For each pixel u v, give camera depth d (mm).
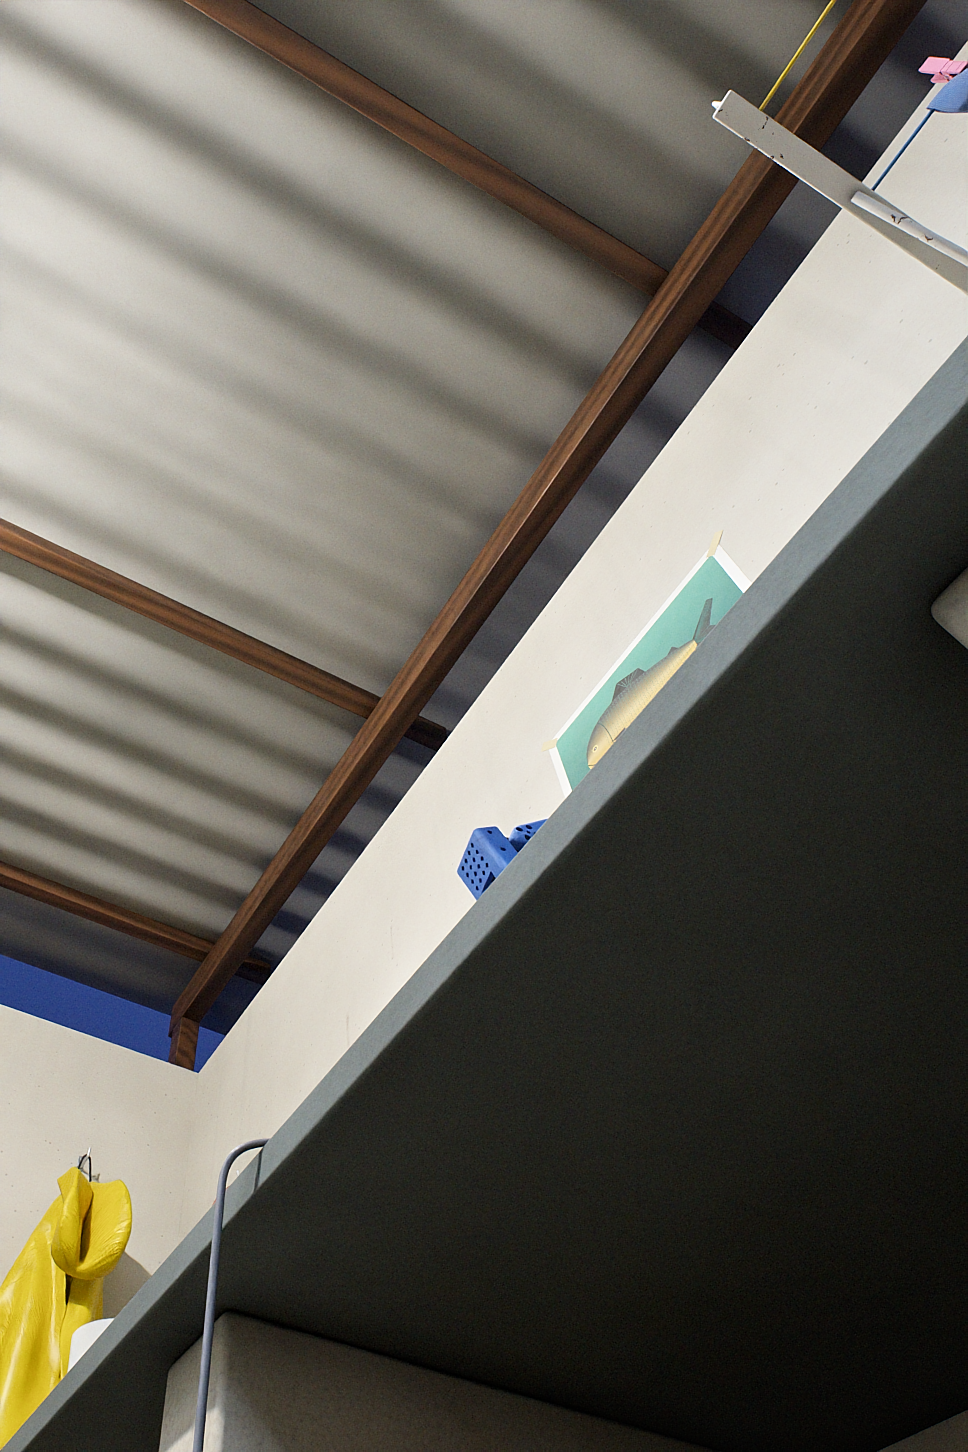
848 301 1406
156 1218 2383
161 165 1842
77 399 2091
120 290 1967
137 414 2105
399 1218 588
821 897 433
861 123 1774
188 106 1788
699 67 1734
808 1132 529
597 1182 561
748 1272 611
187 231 1903
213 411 2096
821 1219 575
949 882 426
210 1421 603
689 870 427
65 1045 2627
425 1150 549
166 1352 695
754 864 424
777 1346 663
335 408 2085
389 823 2206
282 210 1878
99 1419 761
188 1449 616
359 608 2349
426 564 2280
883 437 344
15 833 2780
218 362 2039
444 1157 552
